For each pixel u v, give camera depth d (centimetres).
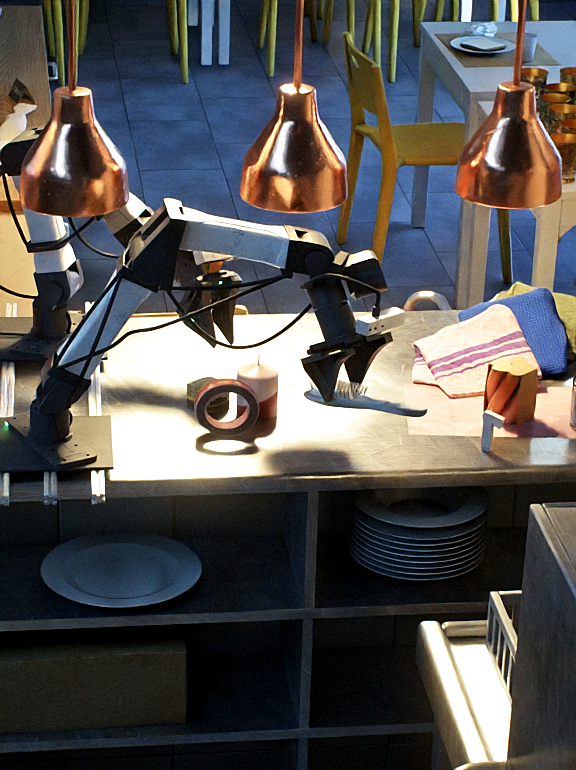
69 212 346.4
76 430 350.1
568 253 703.4
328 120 831.7
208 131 815.2
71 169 344.3
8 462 338.8
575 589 223.0
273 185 350.0
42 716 364.1
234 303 367.5
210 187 755.7
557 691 230.6
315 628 391.4
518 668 248.5
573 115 566.1
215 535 379.8
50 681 361.0
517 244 710.1
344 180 354.7
